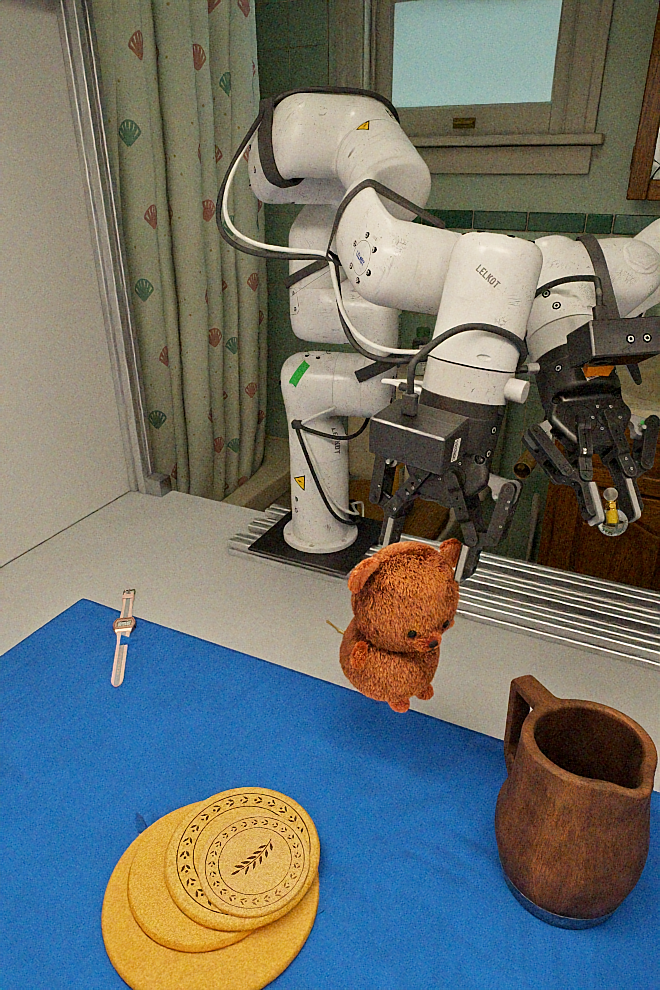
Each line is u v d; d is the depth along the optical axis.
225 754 0.789
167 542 1.222
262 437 2.283
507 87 1.828
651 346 0.590
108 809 0.725
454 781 0.752
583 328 0.597
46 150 1.079
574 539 1.673
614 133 1.697
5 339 1.078
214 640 0.975
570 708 0.619
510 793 0.608
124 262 1.220
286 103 0.736
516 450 2.141
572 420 0.656
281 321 2.352
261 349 2.129
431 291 0.603
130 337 1.275
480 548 0.621
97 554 1.188
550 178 1.802
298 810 0.686
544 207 1.836
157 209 1.603
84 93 1.081
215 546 1.208
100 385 1.280
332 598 1.064
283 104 0.741
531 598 1.018
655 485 1.520
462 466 0.603
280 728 0.824
